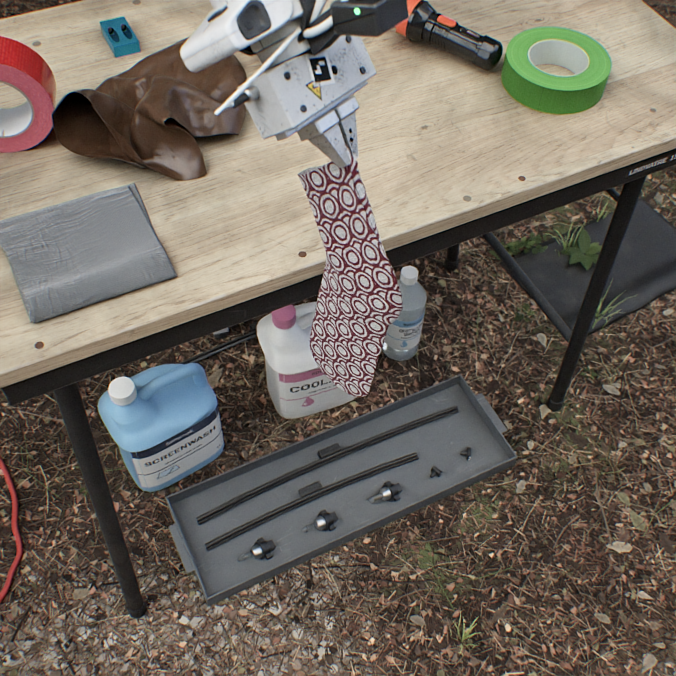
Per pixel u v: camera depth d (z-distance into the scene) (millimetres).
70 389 966
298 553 1593
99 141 1035
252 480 1681
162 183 1008
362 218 754
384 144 1063
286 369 1604
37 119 1001
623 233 1365
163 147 1015
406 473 1701
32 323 878
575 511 1663
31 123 1003
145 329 891
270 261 939
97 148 1028
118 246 938
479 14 1241
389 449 1732
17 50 963
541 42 1141
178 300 902
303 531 1589
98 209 968
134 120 1002
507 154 1059
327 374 1007
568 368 1677
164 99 984
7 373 844
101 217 962
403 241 986
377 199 1003
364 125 1083
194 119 1025
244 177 1019
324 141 707
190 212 981
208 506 1644
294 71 667
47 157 1029
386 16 617
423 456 1725
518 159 1054
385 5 613
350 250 796
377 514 1646
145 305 897
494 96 1127
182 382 1582
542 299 1687
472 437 1756
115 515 1228
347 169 733
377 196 1006
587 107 1113
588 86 1084
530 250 2075
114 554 1306
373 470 1686
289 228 971
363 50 724
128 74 1127
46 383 890
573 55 1148
